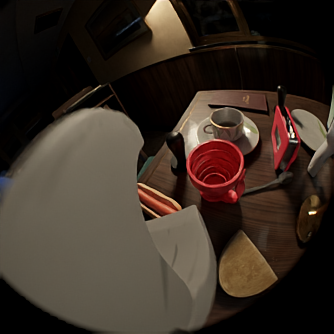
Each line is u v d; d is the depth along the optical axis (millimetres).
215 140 173
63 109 1235
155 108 1504
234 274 52
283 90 150
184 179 245
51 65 2331
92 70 1640
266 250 55
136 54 1062
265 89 540
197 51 715
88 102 1456
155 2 519
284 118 110
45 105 4104
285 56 231
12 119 3004
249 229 105
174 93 1172
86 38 1158
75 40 1264
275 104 230
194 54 752
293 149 86
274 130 163
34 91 3037
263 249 61
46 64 2062
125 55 1137
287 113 112
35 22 524
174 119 1446
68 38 1255
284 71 315
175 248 51
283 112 120
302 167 84
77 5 695
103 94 1362
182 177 251
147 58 1038
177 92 1148
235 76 667
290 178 99
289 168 113
